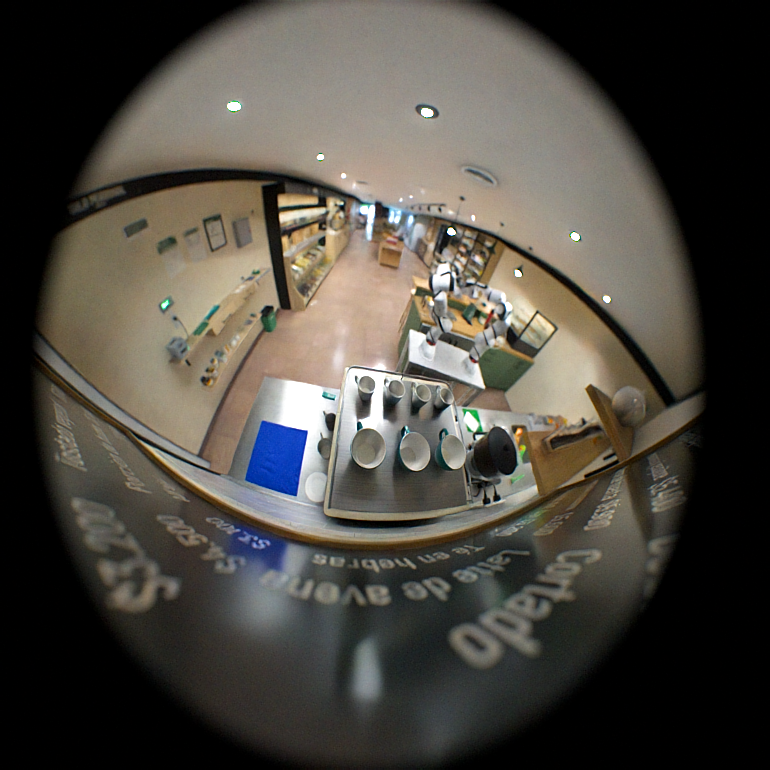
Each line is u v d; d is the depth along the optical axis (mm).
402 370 2336
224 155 461
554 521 89
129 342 376
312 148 769
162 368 707
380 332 2895
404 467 355
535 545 70
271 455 705
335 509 322
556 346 1473
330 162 1183
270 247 2002
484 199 986
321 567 99
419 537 265
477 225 2749
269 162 922
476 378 1418
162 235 431
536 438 422
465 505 354
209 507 125
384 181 1925
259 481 618
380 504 343
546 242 831
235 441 1412
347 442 421
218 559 51
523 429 1105
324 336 2601
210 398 1365
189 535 52
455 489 379
